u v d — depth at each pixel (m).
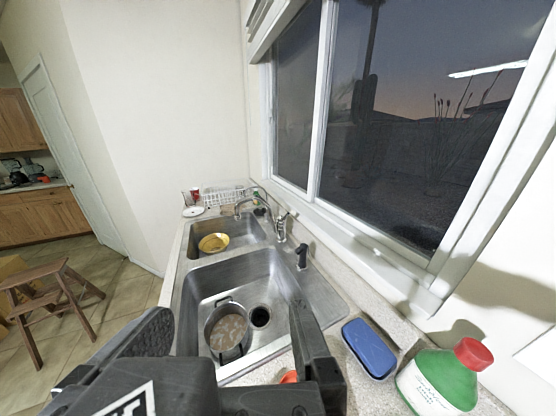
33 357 0.862
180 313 0.464
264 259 0.762
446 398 0.218
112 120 1.014
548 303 0.175
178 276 0.586
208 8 0.991
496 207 0.234
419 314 0.309
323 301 0.493
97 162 1.205
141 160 1.169
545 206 0.171
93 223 1.921
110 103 0.978
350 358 0.360
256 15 0.723
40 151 2.073
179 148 1.245
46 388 0.799
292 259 0.666
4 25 1.055
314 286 0.544
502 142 0.238
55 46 0.874
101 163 1.182
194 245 0.913
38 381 0.822
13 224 1.822
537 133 0.188
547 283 0.175
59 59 0.906
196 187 1.281
